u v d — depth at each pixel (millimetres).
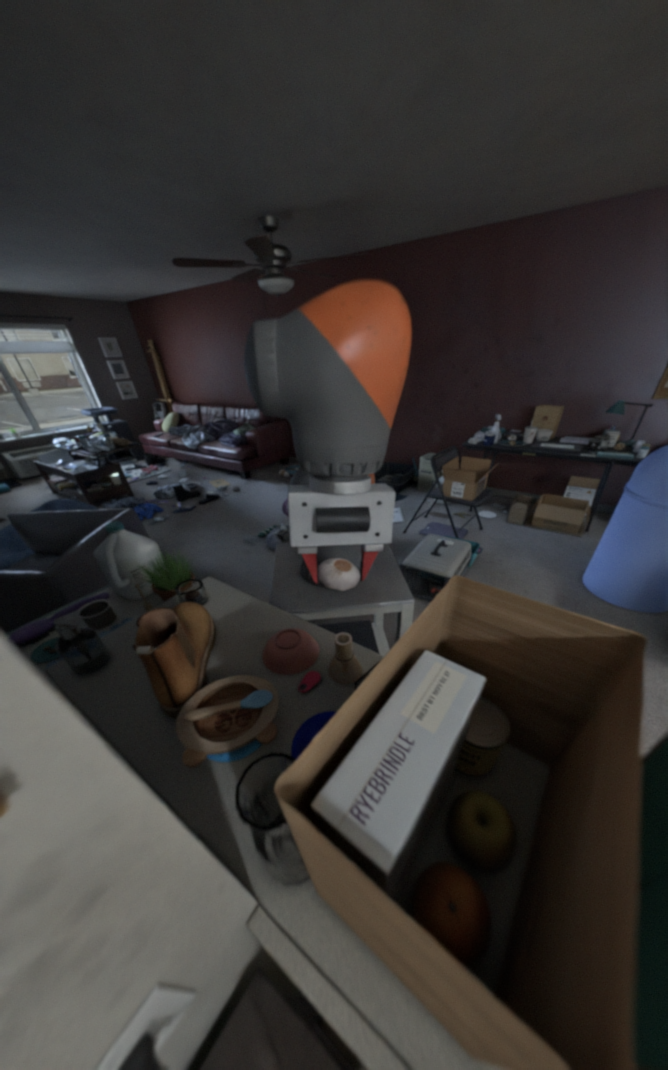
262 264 2372
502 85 1193
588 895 224
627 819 215
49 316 4510
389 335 296
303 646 671
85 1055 221
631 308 2357
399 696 328
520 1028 148
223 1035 371
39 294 4352
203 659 673
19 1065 179
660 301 2269
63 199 1880
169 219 2207
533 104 1293
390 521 409
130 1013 248
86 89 1133
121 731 570
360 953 350
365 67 1093
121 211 2060
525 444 2759
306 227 2447
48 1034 189
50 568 1368
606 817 246
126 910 210
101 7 874
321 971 343
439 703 320
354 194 1968
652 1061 213
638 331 2394
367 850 228
